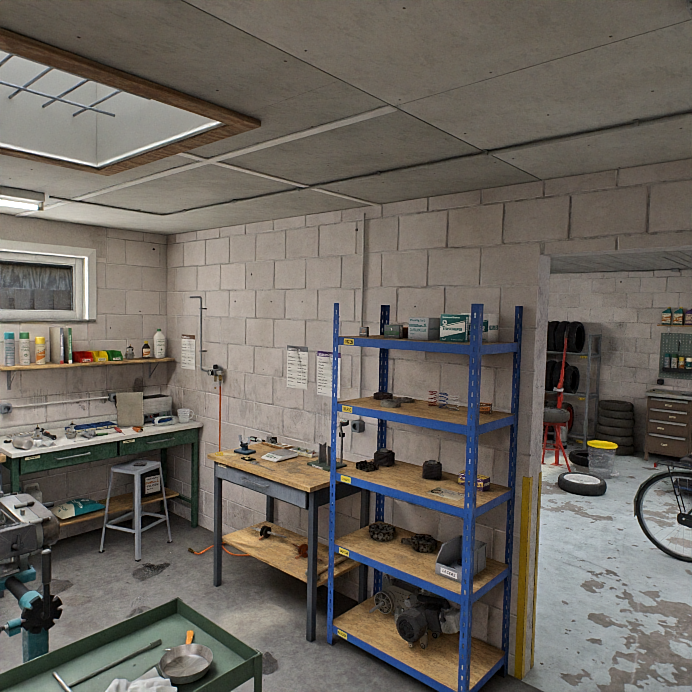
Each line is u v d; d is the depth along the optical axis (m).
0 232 3.899
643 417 7.601
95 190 3.055
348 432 3.500
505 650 2.783
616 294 7.777
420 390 3.122
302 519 3.814
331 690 2.672
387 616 3.116
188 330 4.683
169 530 4.300
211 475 4.529
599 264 6.645
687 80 1.491
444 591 2.534
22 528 1.842
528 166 2.373
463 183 2.701
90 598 3.468
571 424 8.152
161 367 4.905
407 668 2.691
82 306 4.413
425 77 1.503
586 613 3.418
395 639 2.898
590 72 1.454
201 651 1.619
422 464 3.130
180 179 2.745
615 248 2.418
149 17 1.226
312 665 2.857
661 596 3.650
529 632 2.826
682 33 1.248
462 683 2.482
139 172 2.627
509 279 2.744
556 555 4.237
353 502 3.492
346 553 2.935
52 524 2.033
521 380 2.720
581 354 7.732
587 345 8.063
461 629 2.476
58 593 3.521
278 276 3.895
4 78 2.198
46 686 1.495
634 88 1.549
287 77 1.523
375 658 2.926
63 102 2.368
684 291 7.225
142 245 4.702
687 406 6.799
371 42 1.315
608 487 5.968
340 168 2.469
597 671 2.862
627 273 7.674
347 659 2.912
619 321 7.763
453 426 2.472
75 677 1.534
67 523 4.045
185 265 4.679
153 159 2.307
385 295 3.265
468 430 2.417
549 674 2.828
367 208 3.335
